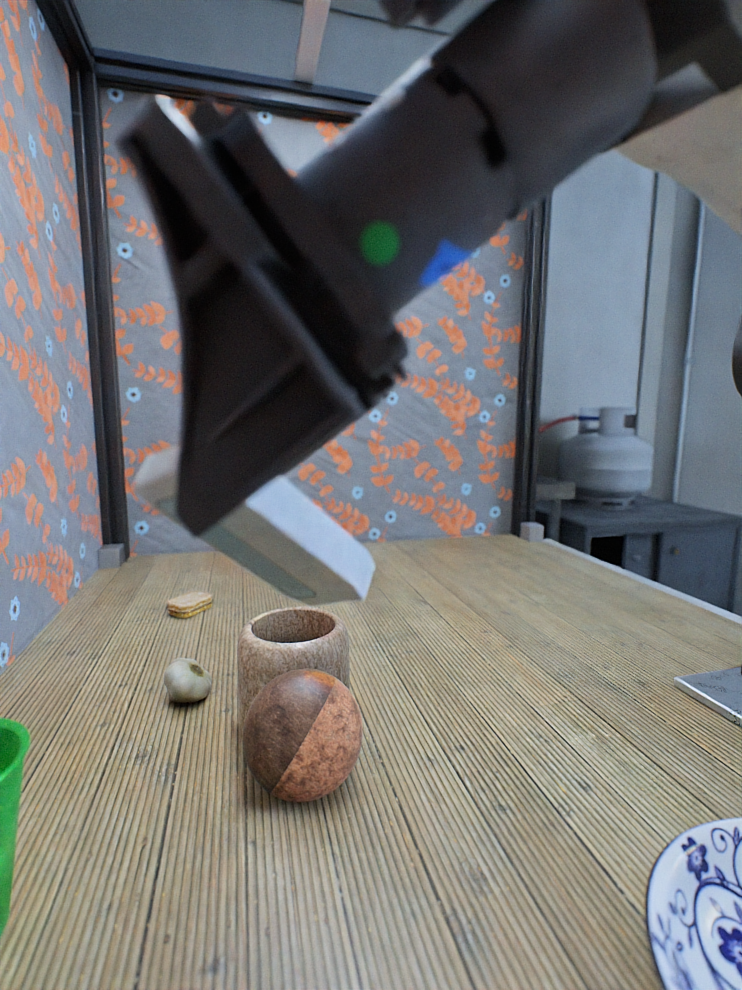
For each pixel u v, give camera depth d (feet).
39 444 2.212
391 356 0.499
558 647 2.048
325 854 1.076
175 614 2.307
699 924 0.855
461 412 3.757
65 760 1.362
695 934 0.839
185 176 0.446
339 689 1.263
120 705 1.620
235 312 0.522
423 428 3.701
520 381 3.800
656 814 1.190
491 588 2.744
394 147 0.488
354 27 5.191
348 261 0.484
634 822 1.166
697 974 0.785
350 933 0.912
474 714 1.584
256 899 0.975
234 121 0.451
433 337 3.622
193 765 1.346
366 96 3.159
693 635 2.169
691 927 0.843
